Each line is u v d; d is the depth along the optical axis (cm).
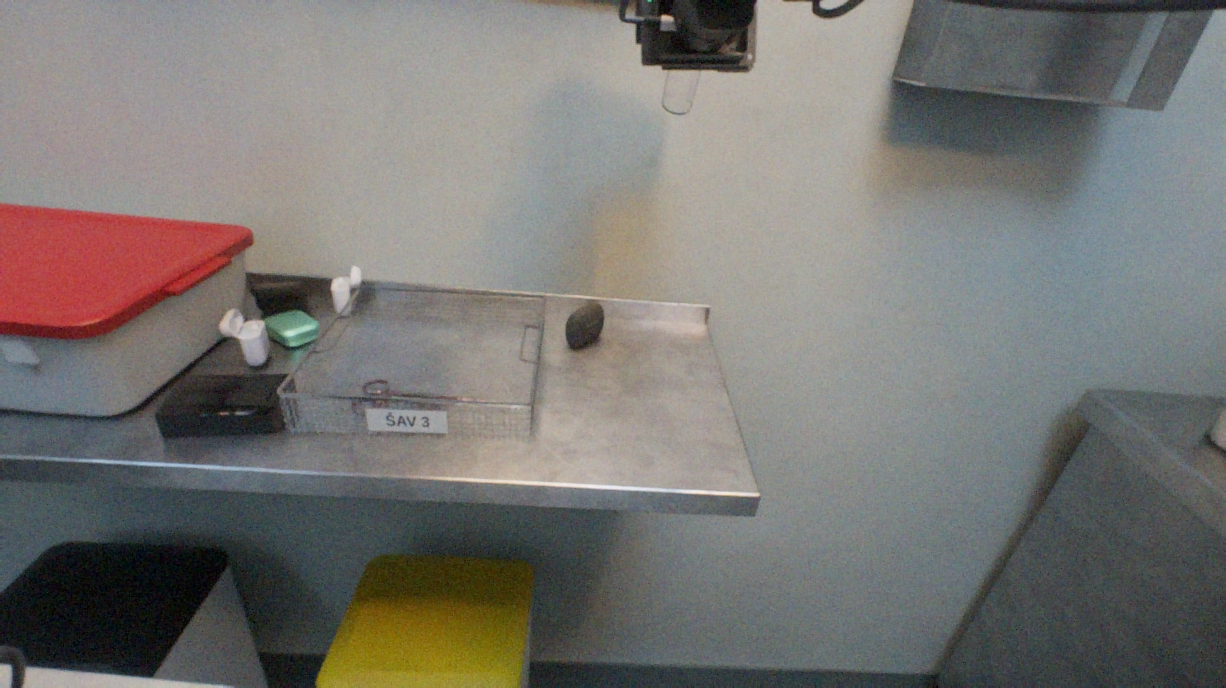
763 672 132.0
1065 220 81.8
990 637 114.9
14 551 107.1
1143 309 89.2
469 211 78.6
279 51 68.6
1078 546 96.4
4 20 66.3
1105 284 86.9
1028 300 87.8
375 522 106.2
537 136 74.1
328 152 74.3
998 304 88.0
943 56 62.8
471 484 54.8
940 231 82.0
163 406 55.7
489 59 69.7
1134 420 84.8
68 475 52.8
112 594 89.4
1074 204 80.7
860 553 114.1
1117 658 88.3
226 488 54.1
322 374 67.0
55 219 69.5
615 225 80.2
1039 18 68.8
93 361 53.1
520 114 72.8
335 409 61.7
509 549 110.7
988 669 114.8
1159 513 83.5
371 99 71.5
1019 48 70.4
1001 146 76.5
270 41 68.1
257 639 121.6
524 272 83.2
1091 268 85.5
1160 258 85.1
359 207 77.9
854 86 72.4
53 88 69.8
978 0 23.8
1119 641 88.2
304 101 71.3
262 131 72.9
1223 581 74.8
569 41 69.0
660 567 114.4
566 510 106.2
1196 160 78.2
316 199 77.2
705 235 81.3
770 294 86.0
